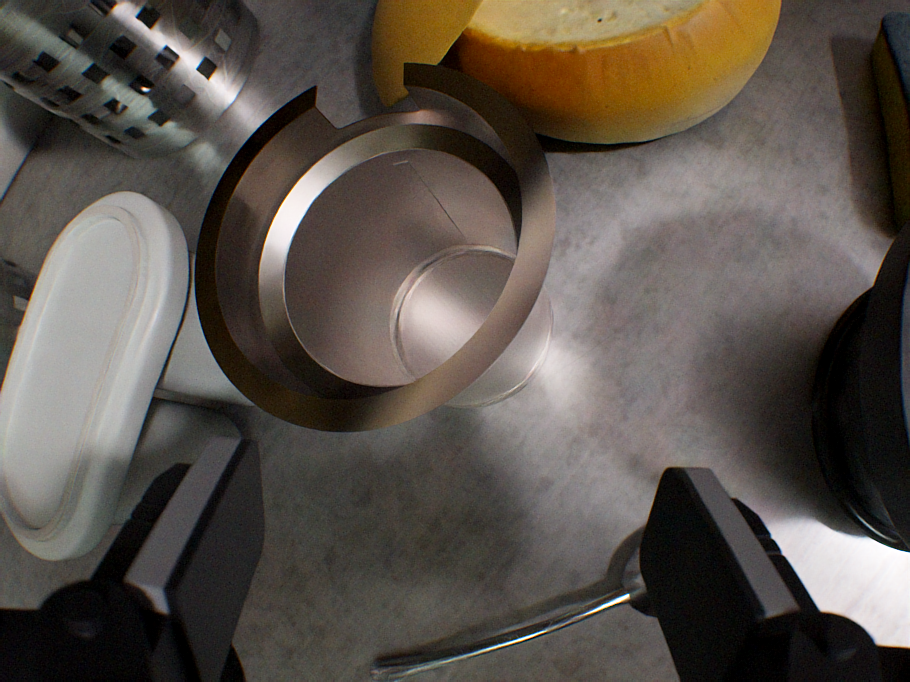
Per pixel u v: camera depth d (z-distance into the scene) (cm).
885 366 9.2
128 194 15.5
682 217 19.8
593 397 19.5
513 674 18.4
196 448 19.4
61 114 21.9
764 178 19.2
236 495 8.1
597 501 18.9
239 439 8.8
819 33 19.5
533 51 16.7
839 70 19.0
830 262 18.1
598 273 20.2
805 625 5.8
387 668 19.0
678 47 15.5
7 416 15.4
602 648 17.9
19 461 15.1
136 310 14.2
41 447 14.9
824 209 18.4
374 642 19.9
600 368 19.6
